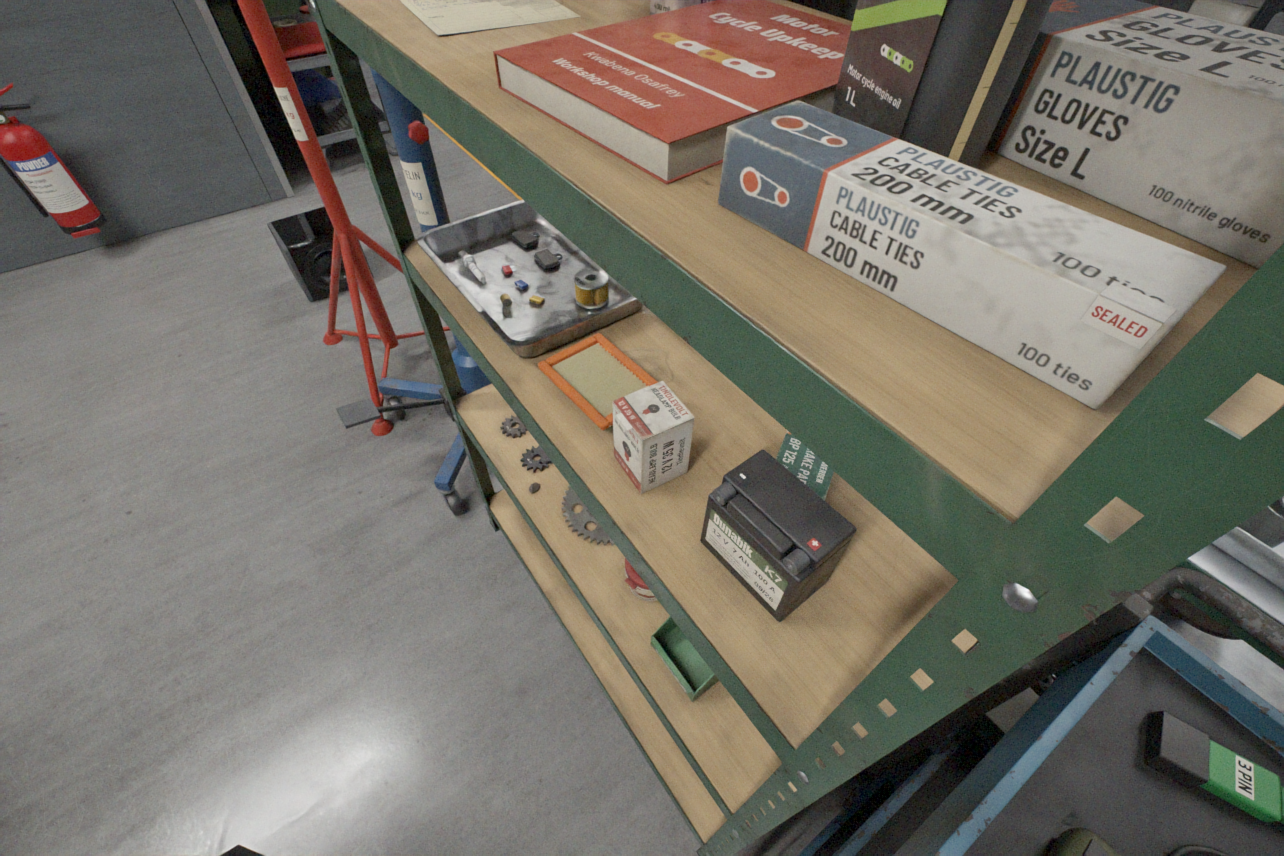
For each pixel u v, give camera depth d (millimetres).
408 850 1145
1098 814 459
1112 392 232
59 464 1752
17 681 1345
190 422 1866
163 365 2037
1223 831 453
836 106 395
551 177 383
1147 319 210
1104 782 473
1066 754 487
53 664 1371
